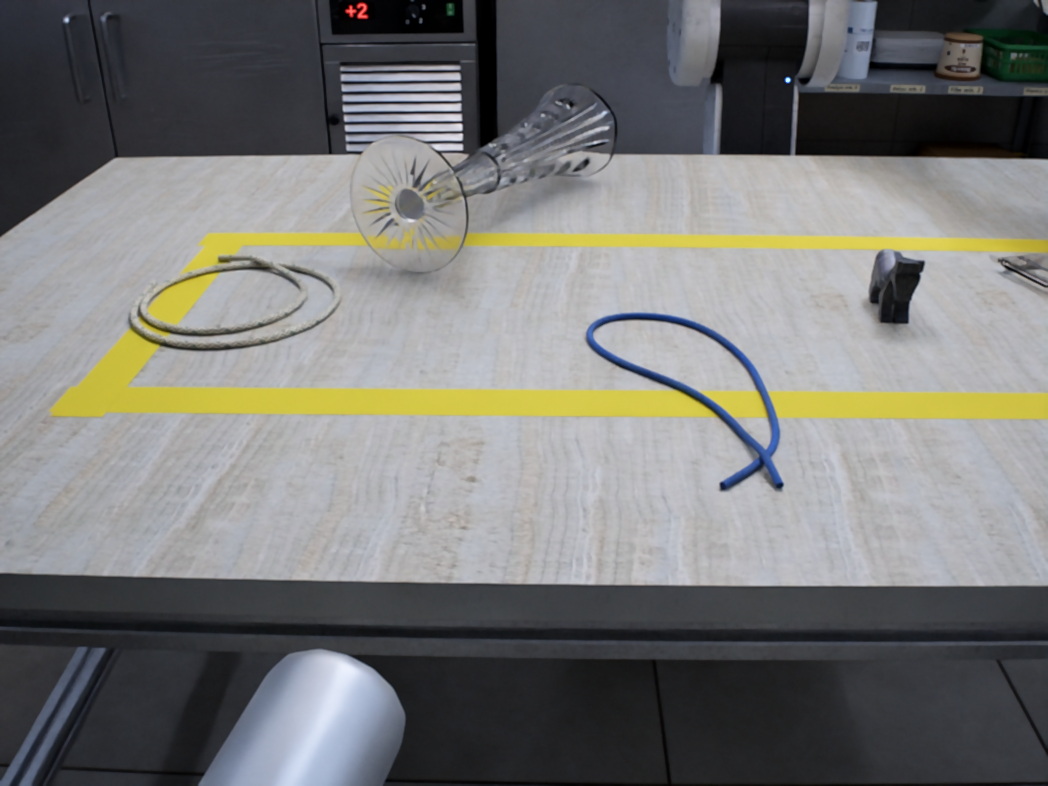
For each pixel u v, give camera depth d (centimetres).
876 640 54.5
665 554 53.7
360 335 79.2
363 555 53.9
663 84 228.3
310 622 54.7
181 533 55.7
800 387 70.7
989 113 301.6
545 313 82.7
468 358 75.3
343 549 54.4
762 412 67.5
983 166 123.1
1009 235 99.7
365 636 55.3
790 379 71.8
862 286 87.5
